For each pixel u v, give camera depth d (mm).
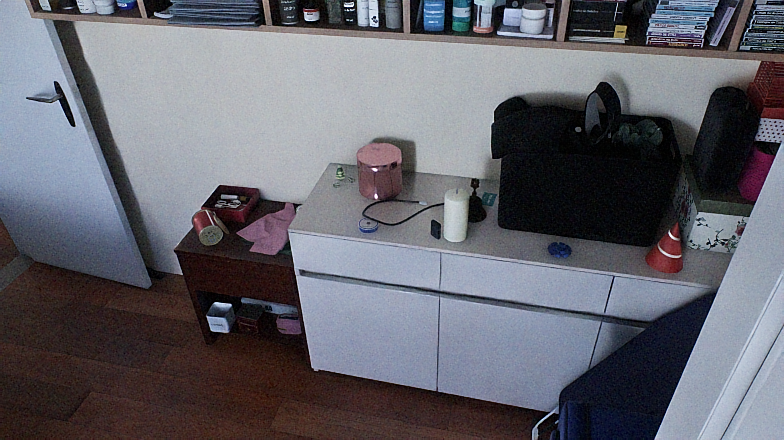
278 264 2043
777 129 1540
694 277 1625
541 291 1758
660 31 1349
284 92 2061
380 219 1887
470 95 1897
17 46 2077
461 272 1790
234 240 2161
